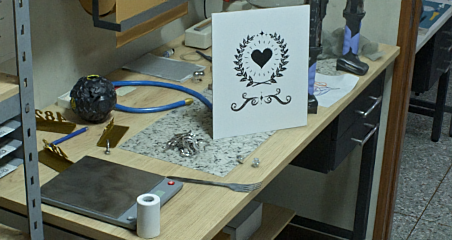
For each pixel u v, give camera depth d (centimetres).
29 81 150.7
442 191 368.5
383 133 288.1
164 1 224.3
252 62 198.4
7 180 178.0
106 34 234.1
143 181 176.0
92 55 230.2
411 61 278.9
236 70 197.3
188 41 259.0
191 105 218.6
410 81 283.9
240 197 175.4
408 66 279.8
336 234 298.2
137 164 187.3
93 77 205.8
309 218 314.7
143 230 158.6
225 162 189.6
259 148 197.1
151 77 236.0
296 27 200.5
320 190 308.1
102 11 206.0
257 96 201.7
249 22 195.1
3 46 195.7
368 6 274.6
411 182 375.3
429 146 410.4
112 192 171.1
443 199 361.8
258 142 199.8
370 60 255.9
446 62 389.6
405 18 269.2
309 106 215.2
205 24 260.8
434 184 374.3
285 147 198.1
